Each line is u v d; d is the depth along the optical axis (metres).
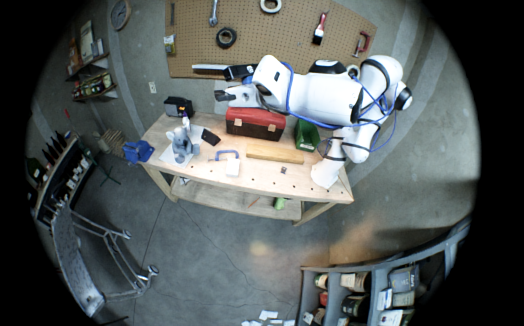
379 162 0.867
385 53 0.456
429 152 0.362
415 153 0.489
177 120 0.988
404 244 0.388
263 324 0.629
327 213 1.523
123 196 1.234
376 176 0.878
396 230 0.510
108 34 0.417
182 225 1.233
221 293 0.839
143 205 1.253
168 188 1.177
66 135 0.678
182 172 0.700
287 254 1.183
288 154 0.849
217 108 1.068
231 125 0.885
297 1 0.400
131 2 0.280
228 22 0.549
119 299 0.238
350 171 1.275
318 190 0.744
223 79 0.874
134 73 0.802
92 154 1.369
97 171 1.302
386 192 0.724
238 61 0.746
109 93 0.841
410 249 0.317
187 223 1.260
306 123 1.029
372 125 0.430
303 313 0.649
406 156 0.575
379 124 0.407
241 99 0.284
